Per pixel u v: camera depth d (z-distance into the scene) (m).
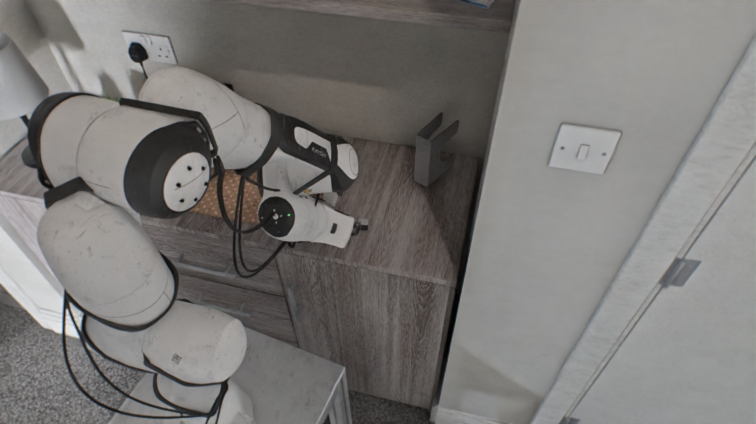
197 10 1.314
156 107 0.585
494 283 1.089
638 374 1.209
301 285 1.319
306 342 1.559
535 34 0.674
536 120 0.770
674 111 0.704
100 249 0.558
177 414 0.907
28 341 1.968
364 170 1.382
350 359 1.567
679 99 0.689
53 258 0.551
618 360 1.187
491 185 0.888
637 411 1.338
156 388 0.851
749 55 0.614
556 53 0.686
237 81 1.453
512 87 0.740
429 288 1.182
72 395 1.823
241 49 1.369
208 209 1.290
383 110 1.397
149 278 0.630
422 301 1.230
